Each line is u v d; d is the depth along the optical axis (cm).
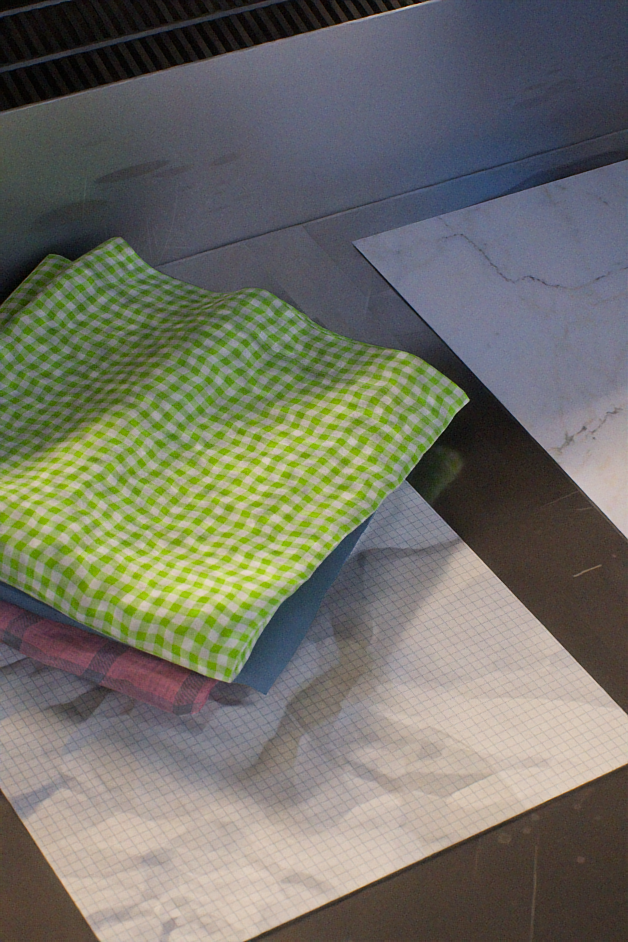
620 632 116.9
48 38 135.1
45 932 102.1
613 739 111.3
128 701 112.4
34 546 112.7
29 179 131.0
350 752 110.3
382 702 112.8
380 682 113.8
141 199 135.7
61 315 128.3
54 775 108.8
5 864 104.9
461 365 132.7
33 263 134.7
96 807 107.4
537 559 120.7
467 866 105.4
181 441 120.7
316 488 118.9
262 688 112.1
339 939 102.2
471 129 145.2
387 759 110.0
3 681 113.2
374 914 103.3
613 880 105.0
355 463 120.7
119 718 111.6
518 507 123.7
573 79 146.8
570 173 147.6
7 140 128.7
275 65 134.6
